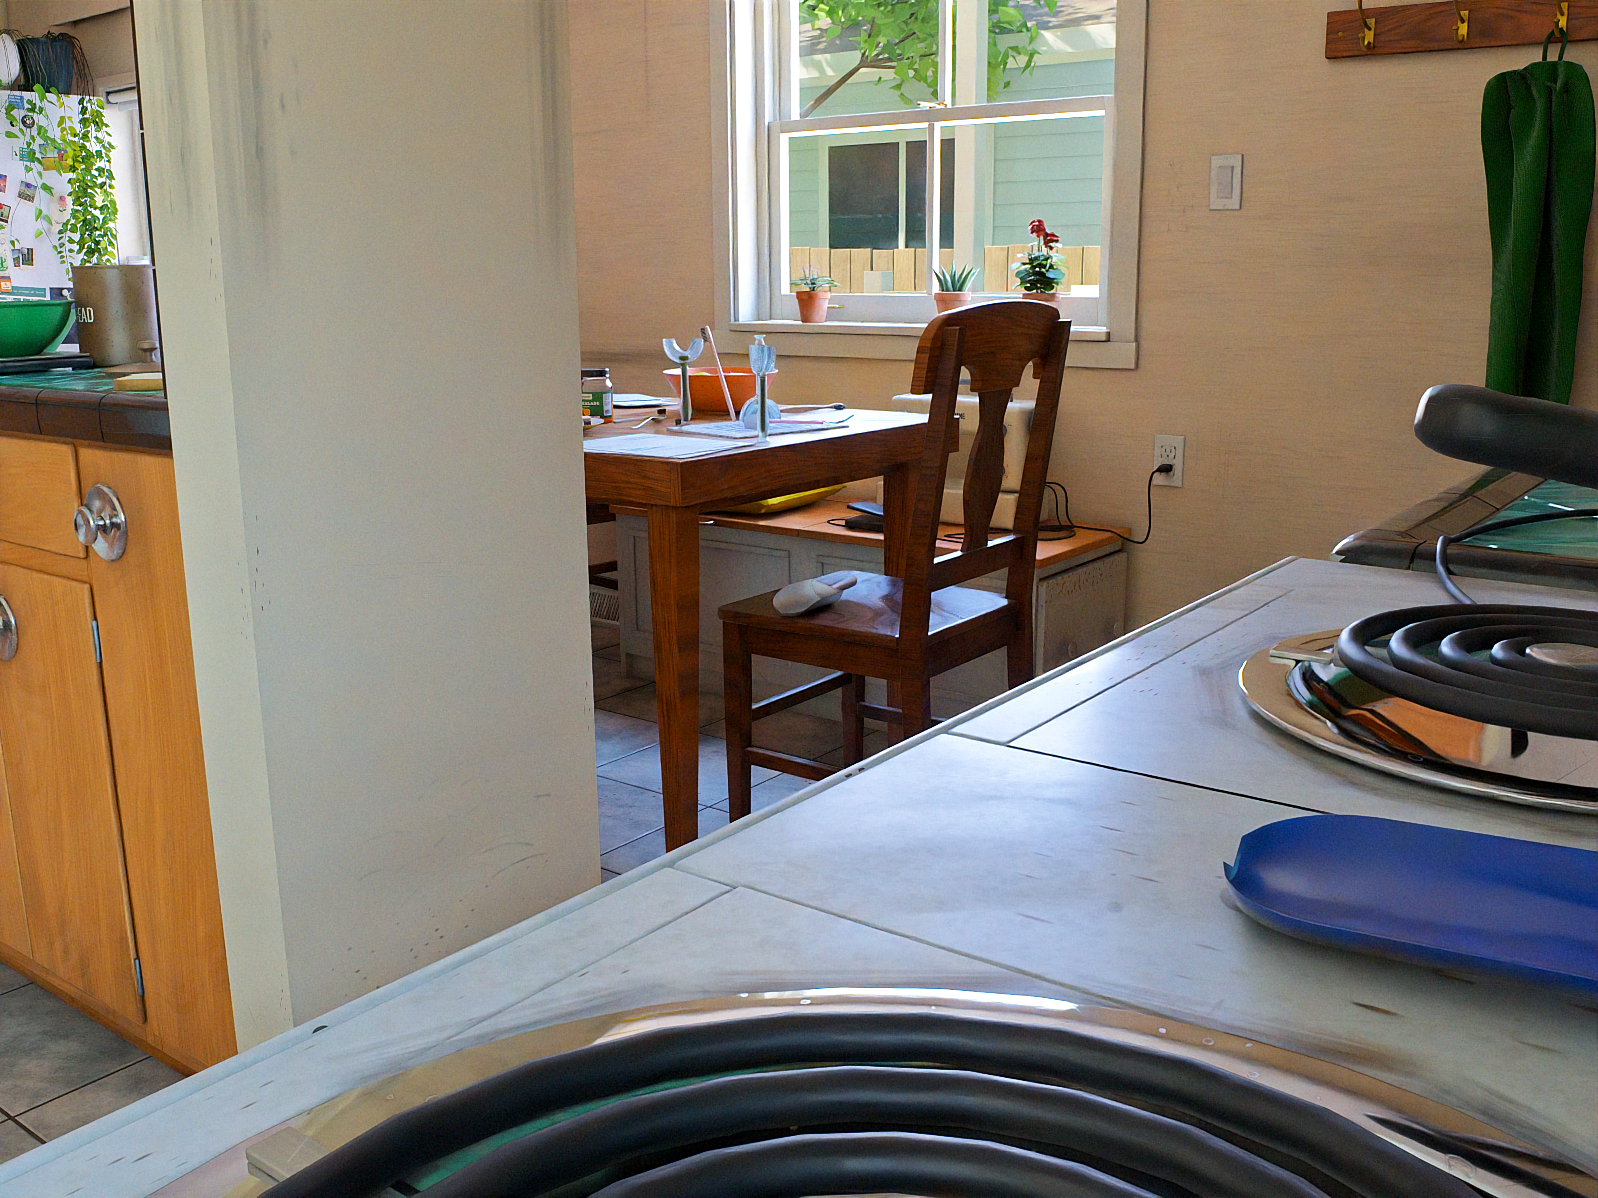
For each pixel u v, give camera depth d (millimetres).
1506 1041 250
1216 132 3026
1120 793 373
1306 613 564
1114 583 3272
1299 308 2991
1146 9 3055
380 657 1566
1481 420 292
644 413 3019
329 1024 259
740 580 3487
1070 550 3067
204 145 1338
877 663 2411
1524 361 2661
